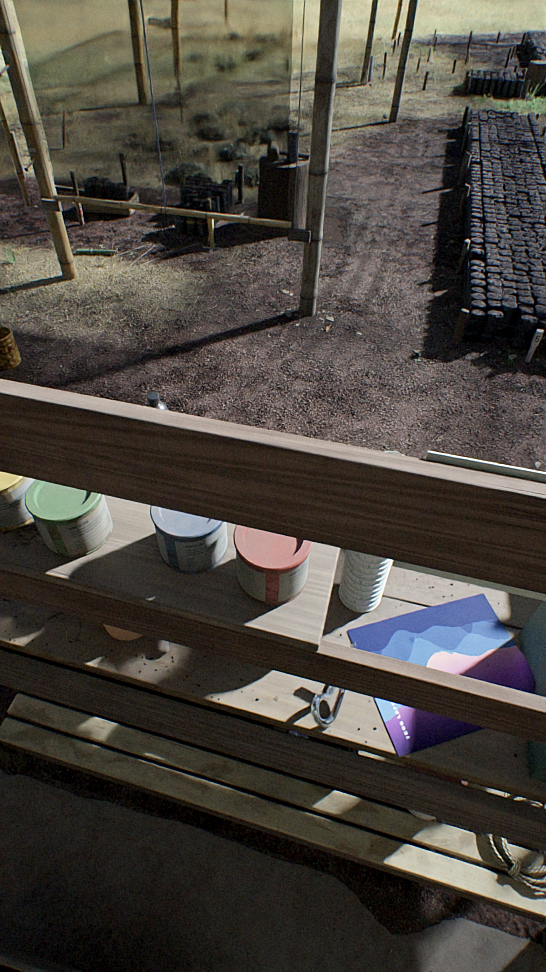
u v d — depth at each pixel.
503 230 3.675
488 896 1.121
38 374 2.786
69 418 0.458
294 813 1.221
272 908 1.292
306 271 3.036
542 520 0.395
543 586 0.445
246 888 1.319
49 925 1.267
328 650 0.639
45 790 1.463
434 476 0.396
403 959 1.232
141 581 0.678
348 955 1.235
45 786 1.471
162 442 0.447
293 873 1.340
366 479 0.414
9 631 0.935
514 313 2.971
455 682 0.613
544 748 0.750
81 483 0.521
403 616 0.960
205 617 0.648
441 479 0.395
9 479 0.688
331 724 0.823
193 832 1.398
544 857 1.168
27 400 0.457
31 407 0.461
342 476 0.419
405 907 1.300
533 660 0.852
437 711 0.657
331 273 3.618
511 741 0.817
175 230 4.087
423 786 0.800
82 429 0.463
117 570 0.689
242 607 0.654
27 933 1.256
